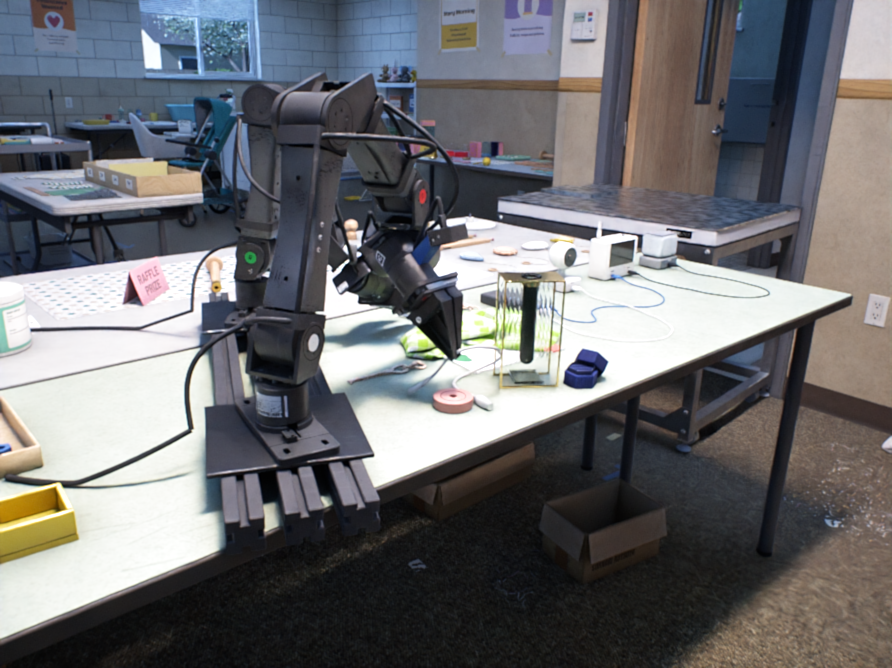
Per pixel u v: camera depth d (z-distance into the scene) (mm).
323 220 876
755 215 2581
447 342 1097
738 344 1433
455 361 1282
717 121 4035
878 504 2274
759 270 5249
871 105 2588
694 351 1369
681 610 1791
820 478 2421
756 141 6025
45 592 691
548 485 2343
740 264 5421
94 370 1232
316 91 918
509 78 5123
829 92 2671
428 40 5662
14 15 7713
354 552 1987
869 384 2773
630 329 1487
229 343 1238
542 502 2246
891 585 1899
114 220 3042
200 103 6572
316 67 10147
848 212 2712
